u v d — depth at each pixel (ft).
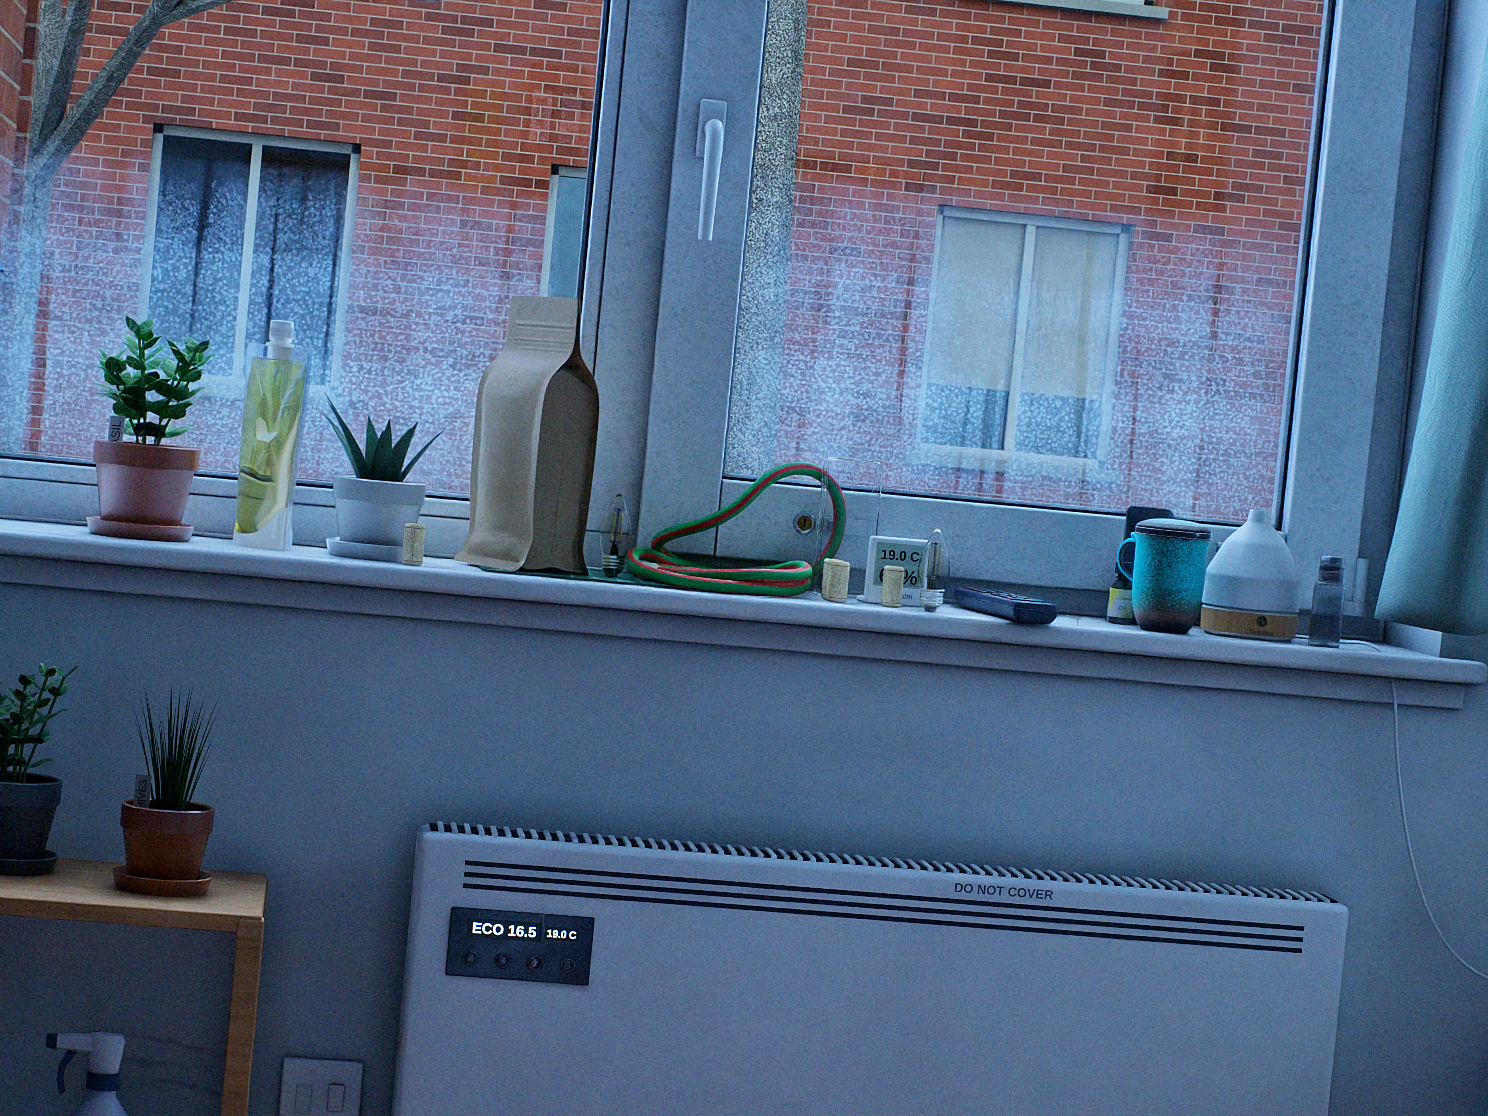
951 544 12.838
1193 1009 12.092
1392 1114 12.537
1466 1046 12.556
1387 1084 12.528
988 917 11.984
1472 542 12.021
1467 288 12.059
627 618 12.058
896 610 12.100
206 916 10.948
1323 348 12.965
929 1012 11.979
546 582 11.930
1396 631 12.970
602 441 12.725
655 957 11.853
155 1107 11.997
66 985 11.936
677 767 12.149
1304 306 13.034
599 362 12.707
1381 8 12.918
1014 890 11.991
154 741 11.925
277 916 12.010
